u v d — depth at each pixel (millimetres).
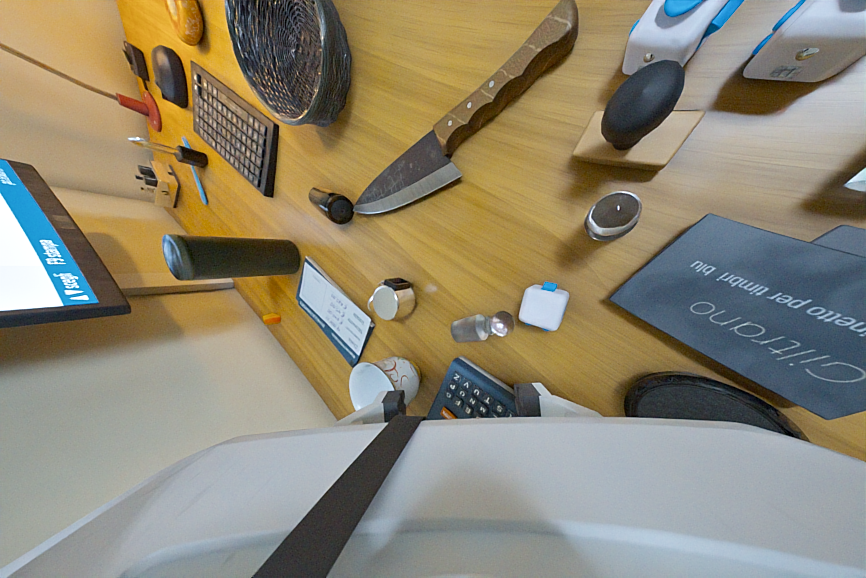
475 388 259
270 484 72
